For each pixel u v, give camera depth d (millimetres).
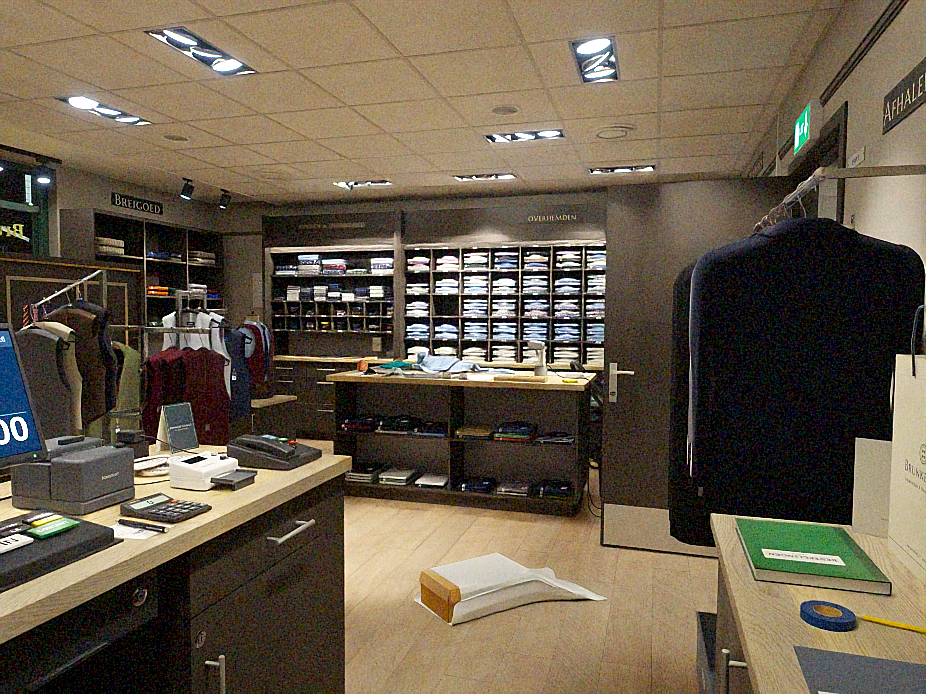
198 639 1315
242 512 1417
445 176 5819
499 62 3190
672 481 2187
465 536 4007
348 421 4817
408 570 3467
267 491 1534
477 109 3921
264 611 1542
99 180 6233
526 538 3979
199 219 7603
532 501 4481
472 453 4902
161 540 1198
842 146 2489
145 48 3052
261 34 2890
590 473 5638
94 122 4247
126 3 2610
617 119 4096
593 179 5899
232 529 1417
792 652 911
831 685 825
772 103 3762
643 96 3666
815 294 1631
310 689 1761
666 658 2594
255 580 1504
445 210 6561
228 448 1775
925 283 1721
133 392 3883
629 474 3782
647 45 2975
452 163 5320
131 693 1344
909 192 1845
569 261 6242
